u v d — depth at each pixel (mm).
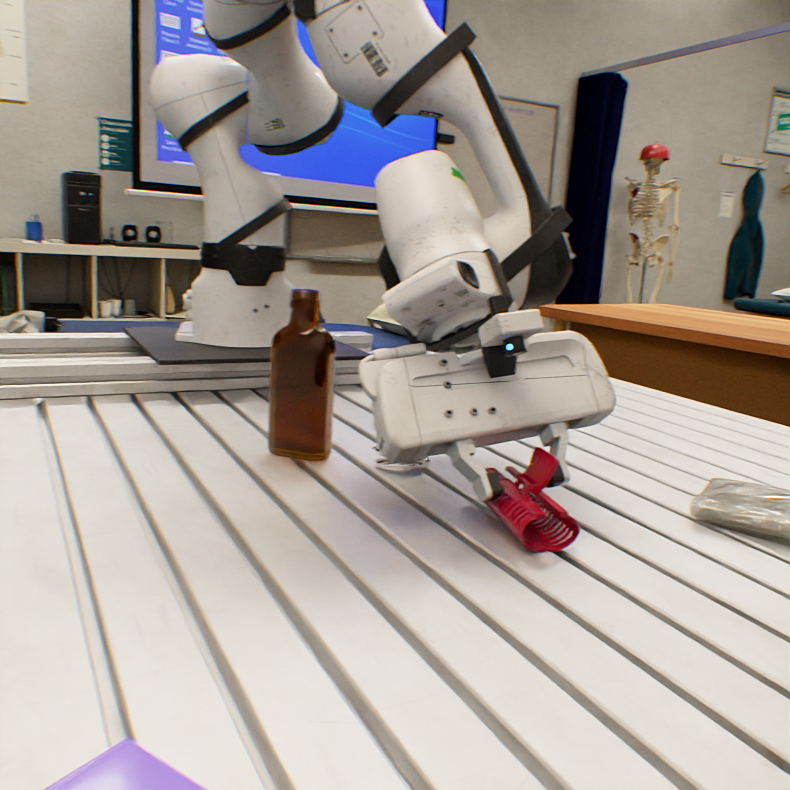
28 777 289
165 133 3866
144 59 3731
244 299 1029
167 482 622
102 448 700
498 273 603
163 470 650
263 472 662
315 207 4496
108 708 351
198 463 675
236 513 565
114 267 4326
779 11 6365
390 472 685
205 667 368
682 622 444
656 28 5792
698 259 6536
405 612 434
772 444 878
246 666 371
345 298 5046
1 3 3810
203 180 1021
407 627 421
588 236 5483
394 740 326
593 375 612
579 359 616
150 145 3832
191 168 3989
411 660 386
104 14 4035
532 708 353
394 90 659
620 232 6055
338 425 837
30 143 4000
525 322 542
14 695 338
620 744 331
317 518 566
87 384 892
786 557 550
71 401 866
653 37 5797
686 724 348
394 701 351
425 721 338
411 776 313
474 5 5037
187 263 4513
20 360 878
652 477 727
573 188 5585
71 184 3781
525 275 702
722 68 6199
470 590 466
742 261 6644
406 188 638
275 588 463
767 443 881
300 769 303
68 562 469
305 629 419
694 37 5989
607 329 2073
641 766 318
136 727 322
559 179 5664
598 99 5342
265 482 641
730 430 945
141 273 4402
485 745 325
